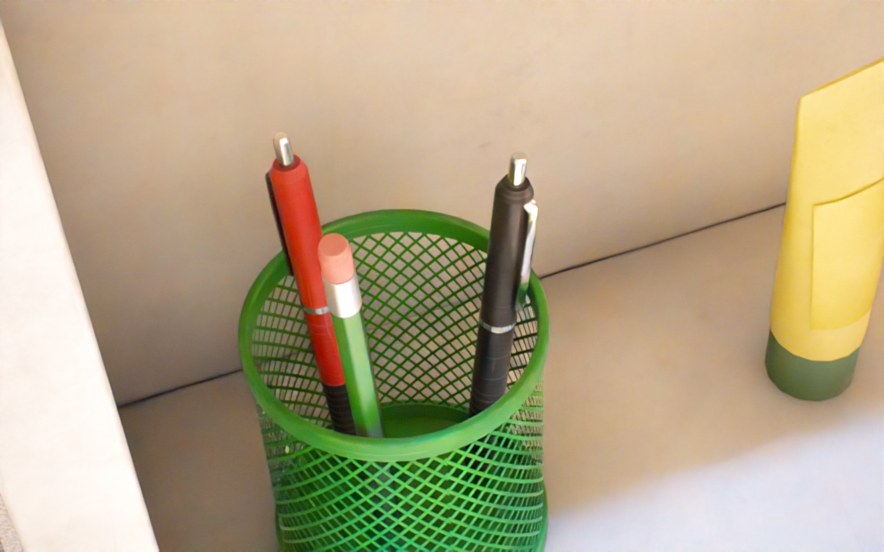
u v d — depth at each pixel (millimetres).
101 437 322
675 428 548
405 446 428
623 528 524
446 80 514
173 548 526
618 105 548
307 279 464
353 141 518
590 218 582
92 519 338
